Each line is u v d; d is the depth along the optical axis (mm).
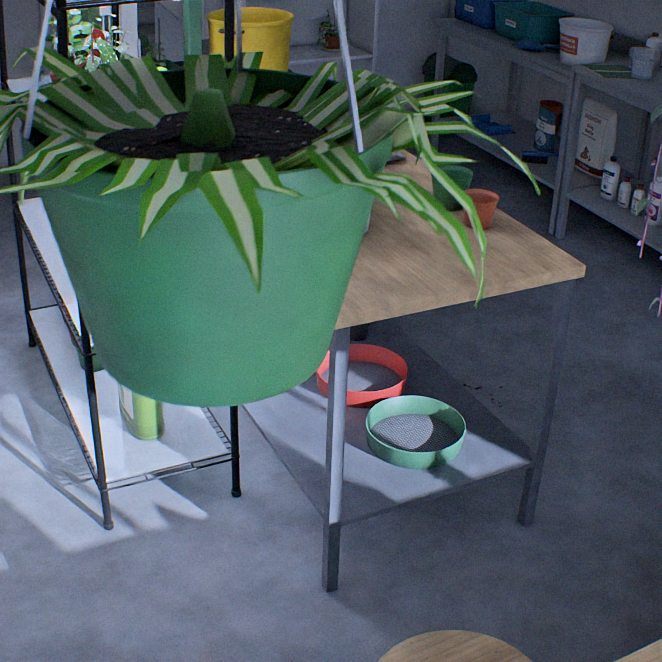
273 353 391
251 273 264
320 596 2652
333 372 2319
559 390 3628
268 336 383
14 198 3441
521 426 3413
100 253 357
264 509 2971
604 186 4684
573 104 4542
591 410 3515
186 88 445
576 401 3565
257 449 3240
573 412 3501
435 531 2911
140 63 449
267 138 400
